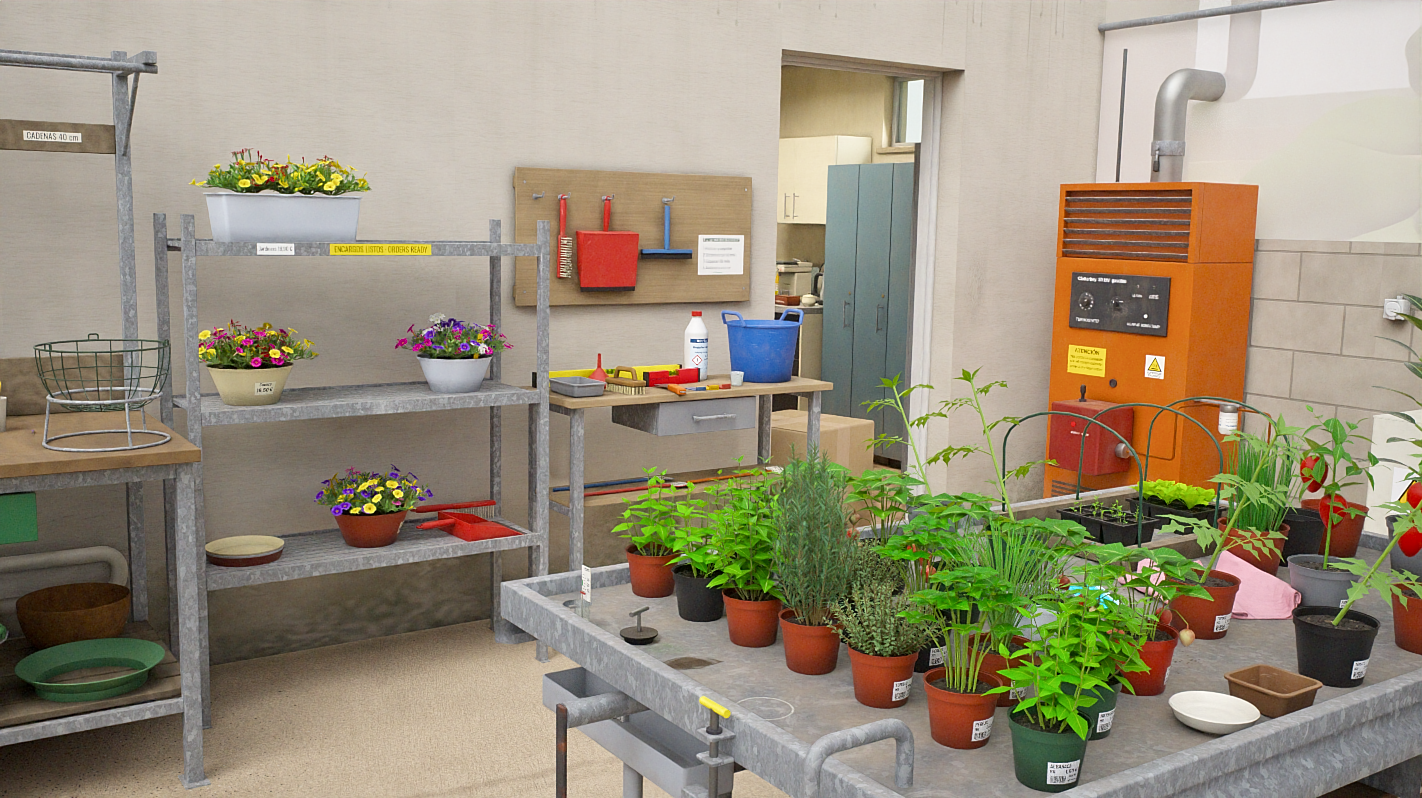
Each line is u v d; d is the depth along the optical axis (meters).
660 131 4.740
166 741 3.476
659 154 4.749
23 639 3.551
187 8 3.785
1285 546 2.745
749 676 2.032
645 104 4.690
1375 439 4.439
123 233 3.579
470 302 4.401
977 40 5.575
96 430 3.317
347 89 4.077
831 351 7.925
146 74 3.745
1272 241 5.275
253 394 3.635
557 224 4.512
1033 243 5.928
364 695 3.835
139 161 3.763
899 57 5.340
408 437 4.335
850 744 1.522
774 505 2.246
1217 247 5.157
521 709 3.752
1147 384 5.300
